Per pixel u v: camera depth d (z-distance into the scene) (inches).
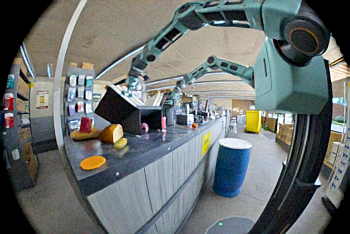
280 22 3.36
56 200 26.11
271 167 68.31
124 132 28.12
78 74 54.78
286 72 6.48
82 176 7.24
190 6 8.08
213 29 51.82
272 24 4.11
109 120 27.54
